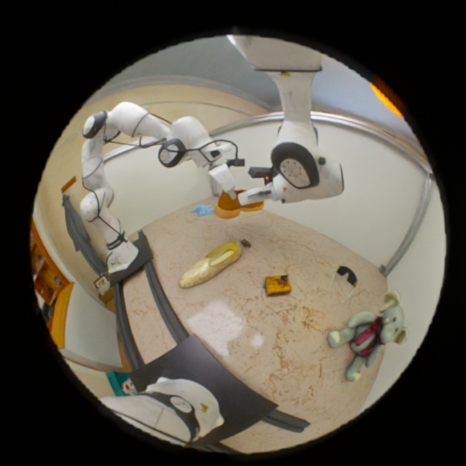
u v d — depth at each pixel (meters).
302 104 0.090
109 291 0.944
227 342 0.255
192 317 0.311
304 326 0.268
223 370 0.166
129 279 0.401
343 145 0.272
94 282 0.795
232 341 0.257
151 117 0.160
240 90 0.853
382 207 0.256
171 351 0.188
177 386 0.097
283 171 0.185
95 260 0.723
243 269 0.458
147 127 0.181
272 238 0.601
